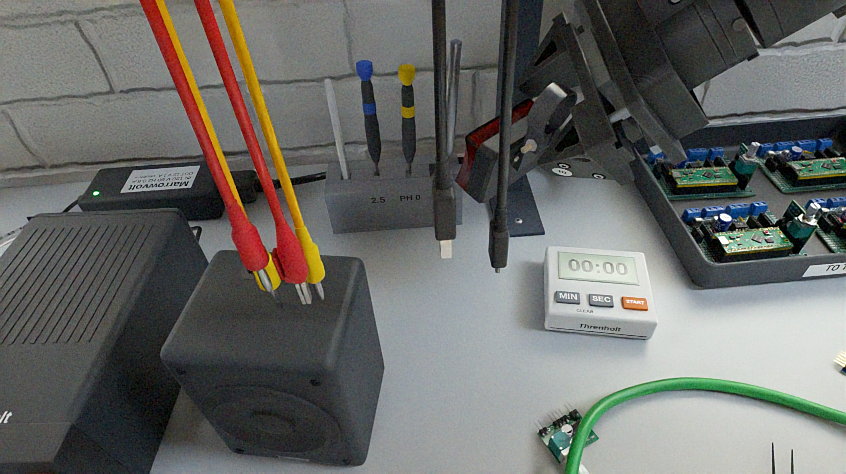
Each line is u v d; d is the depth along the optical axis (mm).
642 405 315
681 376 328
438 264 407
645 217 434
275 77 472
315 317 237
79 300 287
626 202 448
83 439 241
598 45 278
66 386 248
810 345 339
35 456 223
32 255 315
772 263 355
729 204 434
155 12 124
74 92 472
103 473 254
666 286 380
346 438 265
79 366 256
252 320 238
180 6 424
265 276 194
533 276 393
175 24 434
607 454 295
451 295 384
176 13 427
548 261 376
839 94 518
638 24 262
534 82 339
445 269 403
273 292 219
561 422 306
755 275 365
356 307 252
